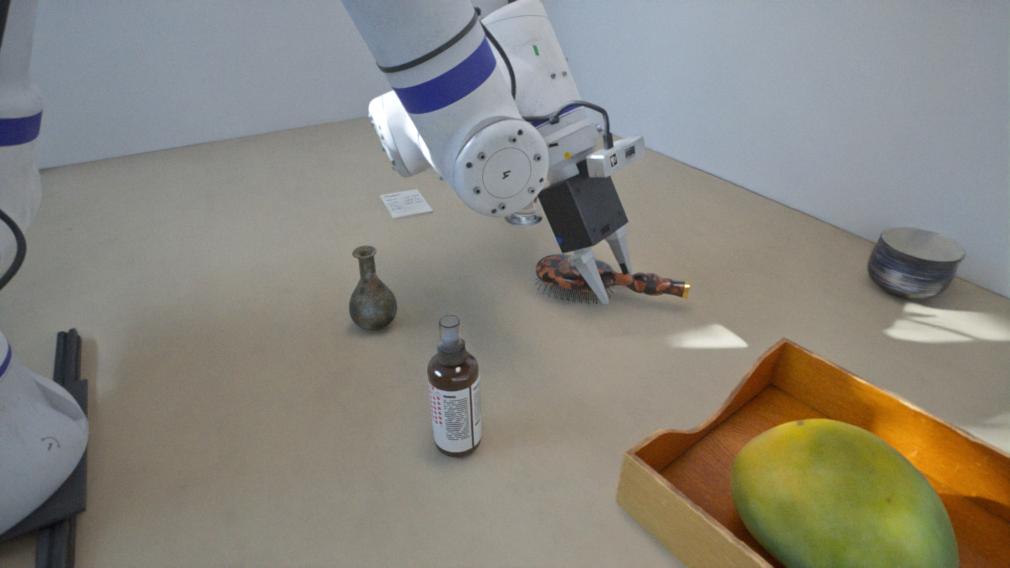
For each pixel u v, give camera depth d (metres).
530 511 0.511
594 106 0.635
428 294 0.806
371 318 0.709
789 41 0.956
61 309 0.776
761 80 1.021
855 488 0.394
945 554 0.373
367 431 0.591
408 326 0.743
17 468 0.467
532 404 0.624
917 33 0.797
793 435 0.442
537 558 0.474
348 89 1.463
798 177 1.013
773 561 0.465
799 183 1.015
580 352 0.698
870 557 0.375
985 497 0.502
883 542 0.374
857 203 0.937
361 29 0.465
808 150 0.983
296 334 0.729
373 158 1.260
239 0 1.248
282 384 0.651
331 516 0.507
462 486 0.534
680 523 0.454
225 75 1.303
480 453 0.567
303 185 1.133
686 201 1.067
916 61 0.807
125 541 0.487
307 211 1.033
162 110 1.272
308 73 1.394
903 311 0.769
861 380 0.557
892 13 0.816
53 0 1.092
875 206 0.914
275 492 0.529
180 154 1.283
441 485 0.535
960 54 0.762
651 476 0.463
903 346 0.707
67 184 1.140
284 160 1.250
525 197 0.559
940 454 0.520
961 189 0.805
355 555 0.476
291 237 0.950
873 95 0.869
